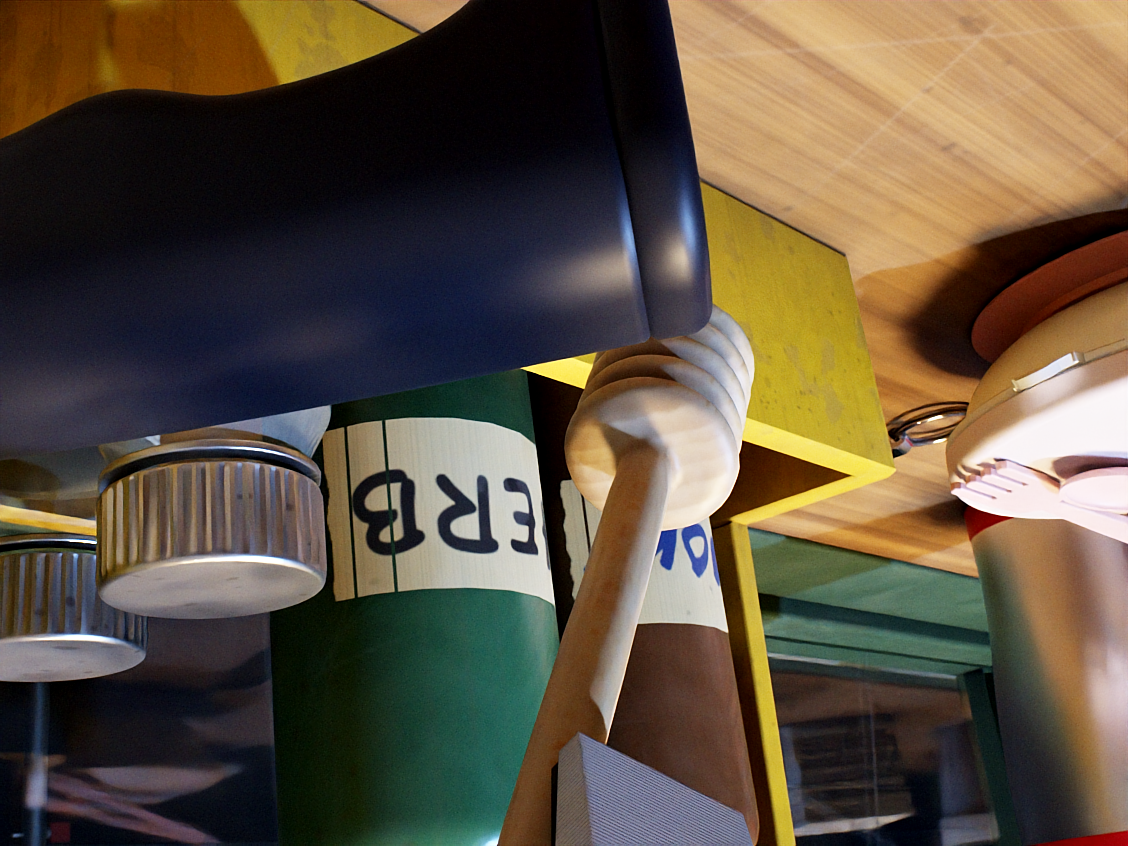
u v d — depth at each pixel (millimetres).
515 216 97
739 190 322
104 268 101
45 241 103
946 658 861
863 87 287
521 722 260
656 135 96
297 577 222
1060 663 525
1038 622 537
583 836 101
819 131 302
